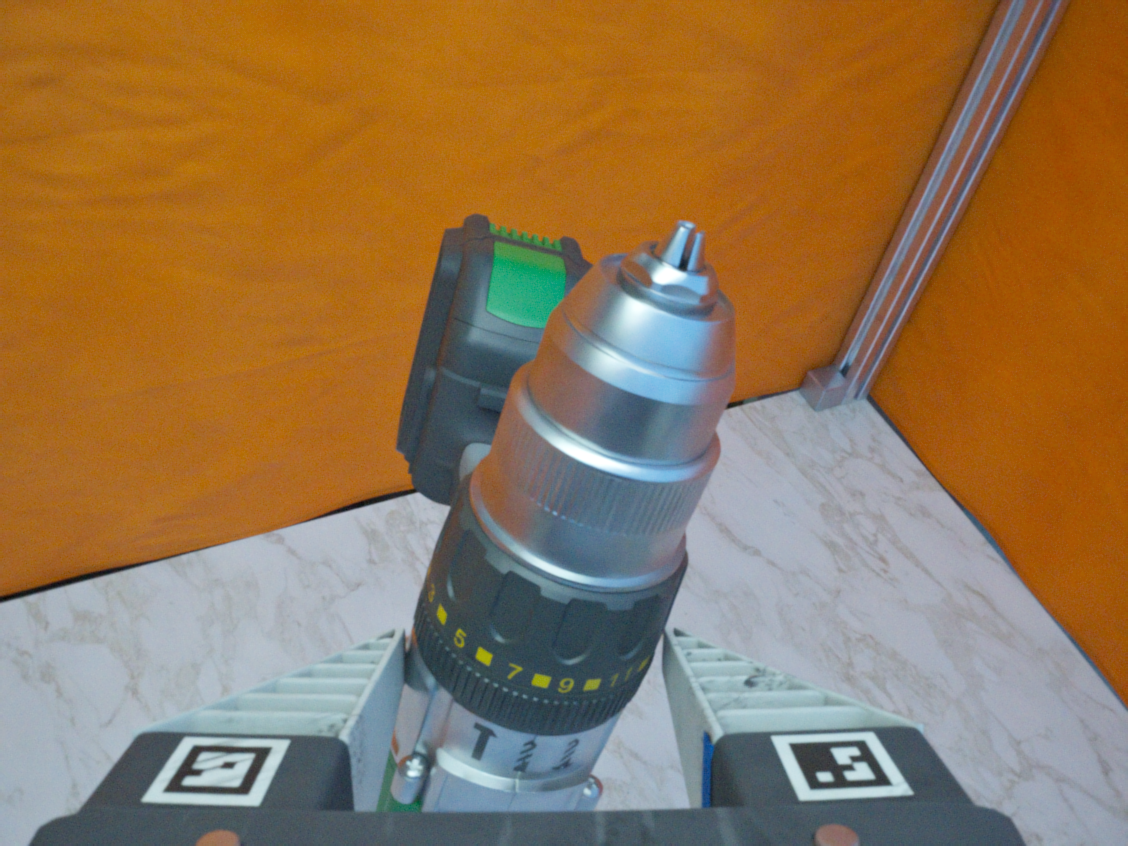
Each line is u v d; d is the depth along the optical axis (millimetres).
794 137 747
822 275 912
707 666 183
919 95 772
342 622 757
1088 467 802
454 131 596
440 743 197
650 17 597
